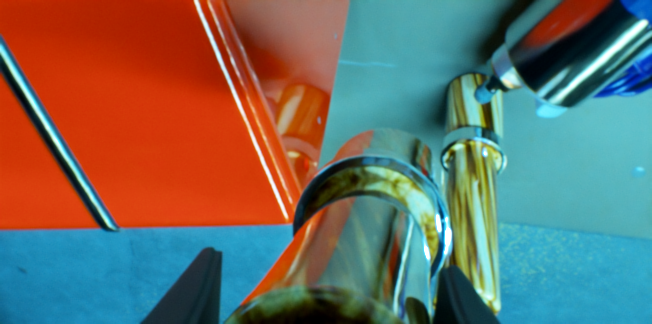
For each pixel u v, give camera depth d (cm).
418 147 23.3
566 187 56.0
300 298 12.0
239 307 12.3
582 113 51.3
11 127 35.4
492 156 47.4
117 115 34.0
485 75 49.9
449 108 49.6
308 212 20.4
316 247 14.2
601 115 51.2
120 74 32.3
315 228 15.8
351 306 11.9
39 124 34.8
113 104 33.6
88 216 39.1
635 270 196.0
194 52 31.0
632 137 52.1
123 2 29.8
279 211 36.9
